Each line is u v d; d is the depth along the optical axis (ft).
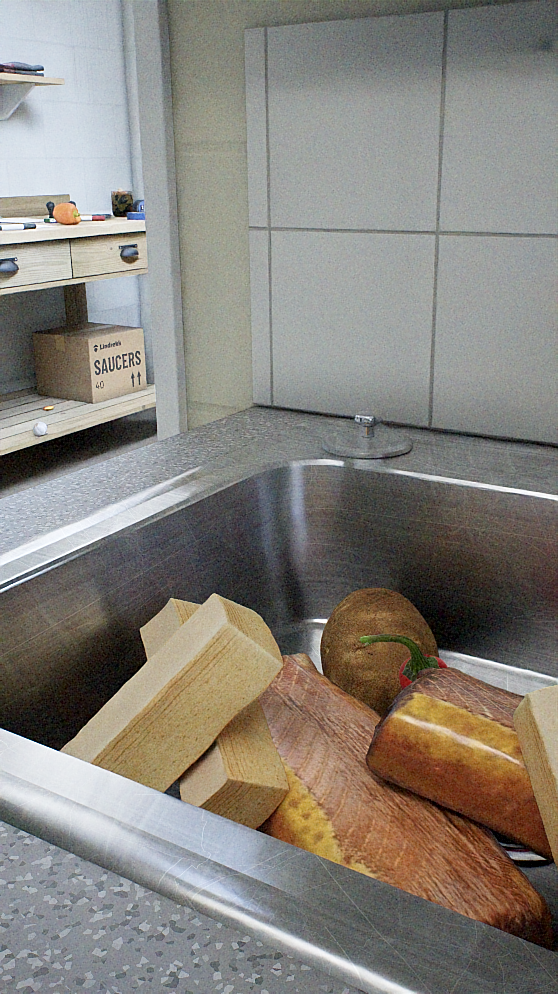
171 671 1.522
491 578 2.176
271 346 2.795
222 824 1.061
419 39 2.334
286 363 2.784
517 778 1.406
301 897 0.956
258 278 2.755
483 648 2.218
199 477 2.218
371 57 2.408
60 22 13.832
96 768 1.162
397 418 2.644
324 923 0.916
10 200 13.278
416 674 1.761
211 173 2.766
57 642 1.784
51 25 13.707
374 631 1.965
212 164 2.756
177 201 2.854
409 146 2.418
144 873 0.988
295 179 2.608
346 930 0.909
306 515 2.365
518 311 2.387
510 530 2.131
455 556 2.212
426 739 1.460
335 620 2.072
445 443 2.458
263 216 2.691
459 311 2.467
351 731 1.682
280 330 2.764
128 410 12.727
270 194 2.660
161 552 2.010
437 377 2.548
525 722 1.361
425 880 1.354
